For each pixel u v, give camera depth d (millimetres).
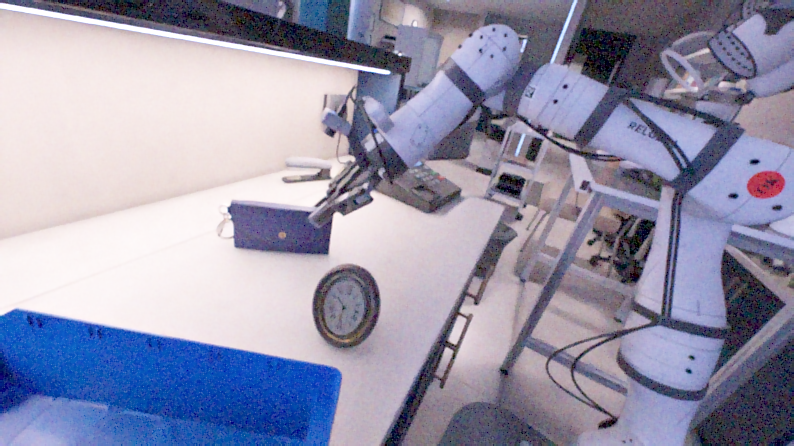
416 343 365
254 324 346
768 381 952
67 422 233
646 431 436
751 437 926
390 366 331
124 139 462
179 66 491
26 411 234
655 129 320
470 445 713
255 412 241
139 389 238
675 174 333
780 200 302
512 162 2790
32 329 220
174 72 488
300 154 816
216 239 472
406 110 404
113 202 480
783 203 302
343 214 419
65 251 390
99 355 226
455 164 4279
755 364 866
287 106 716
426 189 756
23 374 239
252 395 234
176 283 378
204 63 522
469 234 655
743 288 1123
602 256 2268
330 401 227
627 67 6526
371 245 542
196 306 353
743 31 1490
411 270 497
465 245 608
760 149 303
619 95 341
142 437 234
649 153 339
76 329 218
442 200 747
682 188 334
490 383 1222
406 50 5884
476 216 752
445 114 395
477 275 1860
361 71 899
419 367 337
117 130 451
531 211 3135
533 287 1894
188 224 494
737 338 1121
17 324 219
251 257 450
